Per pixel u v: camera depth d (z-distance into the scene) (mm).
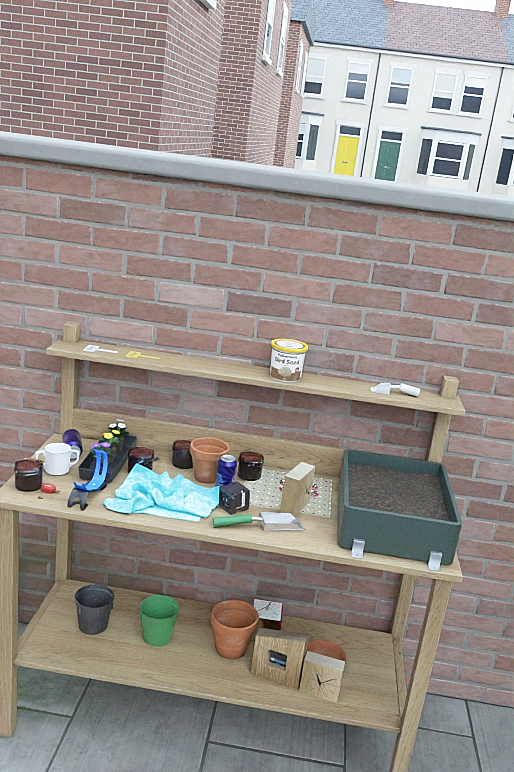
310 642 2481
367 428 2464
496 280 2267
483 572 2589
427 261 2270
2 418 2604
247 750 2420
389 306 2328
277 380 2299
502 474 2464
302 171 2341
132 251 2366
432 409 2250
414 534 1991
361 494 2163
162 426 2471
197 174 2234
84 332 2469
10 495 2093
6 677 2276
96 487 2157
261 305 2373
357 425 2465
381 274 2298
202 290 2378
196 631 2508
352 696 2303
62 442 2460
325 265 2309
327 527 2133
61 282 2421
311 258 2307
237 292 2369
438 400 2300
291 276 2334
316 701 2264
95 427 2500
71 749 2339
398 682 2414
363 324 2358
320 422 2476
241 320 2395
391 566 1984
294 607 2717
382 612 2681
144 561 2726
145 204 2314
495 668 2705
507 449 2434
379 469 2340
